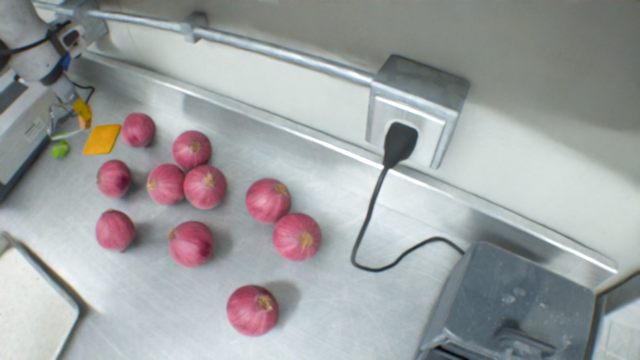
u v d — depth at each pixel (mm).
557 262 512
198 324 522
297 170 675
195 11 519
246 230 609
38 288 529
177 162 635
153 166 682
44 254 570
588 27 274
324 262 580
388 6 383
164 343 502
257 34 514
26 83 673
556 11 283
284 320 529
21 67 386
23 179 669
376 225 615
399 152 400
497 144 462
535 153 438
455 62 400
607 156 371
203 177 579
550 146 416
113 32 684
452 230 591
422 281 562
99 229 529
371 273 570
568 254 484
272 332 519
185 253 519
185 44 609
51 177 671
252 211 570
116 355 483
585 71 313
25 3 341
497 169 497
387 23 403
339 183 647
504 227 517
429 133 403
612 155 365
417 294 550
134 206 633
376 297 549
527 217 539
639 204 387
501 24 331
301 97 584
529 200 508
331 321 529
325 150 589
